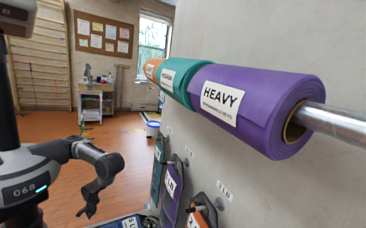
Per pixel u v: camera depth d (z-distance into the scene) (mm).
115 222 673
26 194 520
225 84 168
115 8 3597
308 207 196
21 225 611
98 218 1491
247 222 275
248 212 274
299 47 205
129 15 3758
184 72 239
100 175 586
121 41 3847
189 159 454
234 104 149
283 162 222
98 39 3631
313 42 192
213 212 297
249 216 272
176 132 530
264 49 248
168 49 4472
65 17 3148
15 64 3187
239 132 154
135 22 3859
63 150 636
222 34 333
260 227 253
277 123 125
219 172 341
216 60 351
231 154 310
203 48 394
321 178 184
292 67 212
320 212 186
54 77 3510
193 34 436
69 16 3303
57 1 2994
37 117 3247
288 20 217
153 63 409
